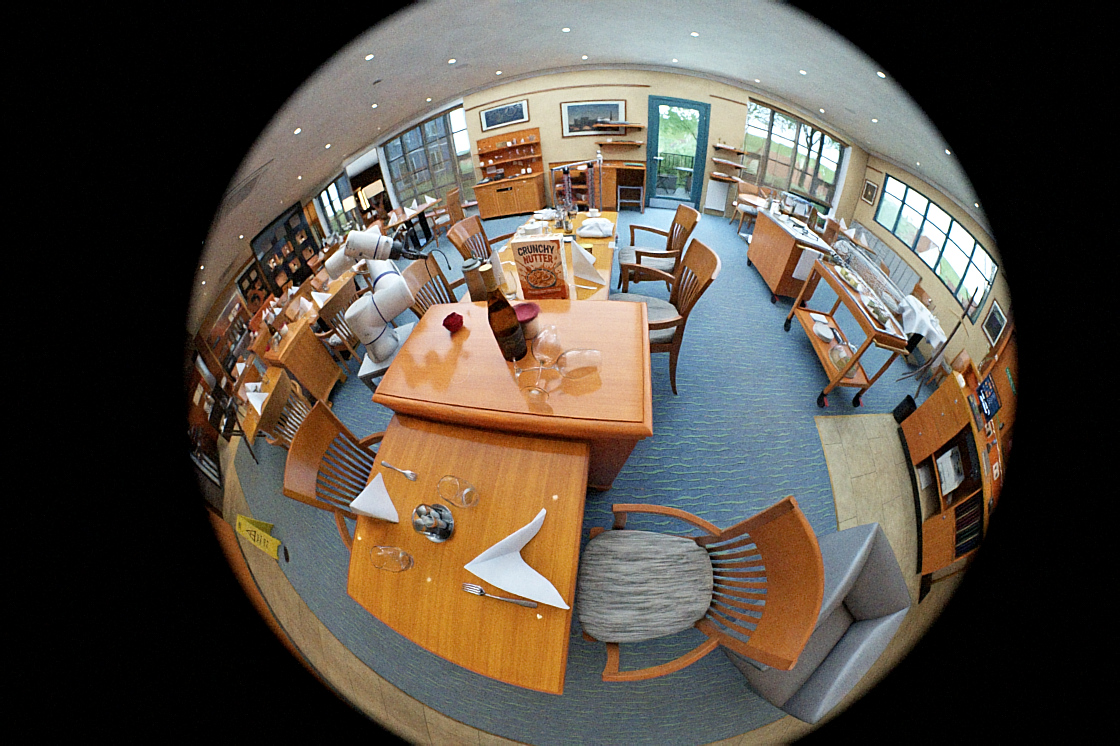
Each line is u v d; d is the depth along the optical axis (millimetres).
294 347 1090
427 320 916
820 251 1734
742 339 2008
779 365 1824
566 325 848
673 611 578
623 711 456
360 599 324
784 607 327
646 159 3555
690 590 621
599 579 669
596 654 738
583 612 595
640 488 1318
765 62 827
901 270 2109
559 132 3206
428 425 745
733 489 1270
